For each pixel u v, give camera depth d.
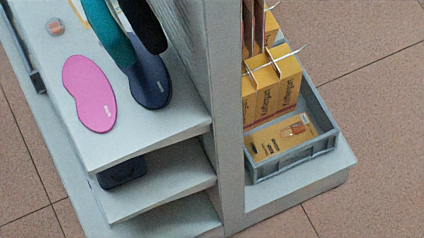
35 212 2.637
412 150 2.669
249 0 1.838
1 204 2.652
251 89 2.054
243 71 2.074
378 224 2.581
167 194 2.162
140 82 1.927
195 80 1.909
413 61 2.789
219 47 1.674
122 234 2.462
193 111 1.915
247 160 2.423
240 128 2.006
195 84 1.930
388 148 2.674
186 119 1.908
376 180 2.635
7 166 2.700
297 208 2.610
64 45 1.993
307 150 2.474
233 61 1.741
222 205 2.349
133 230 2.466
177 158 2.199
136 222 2.475
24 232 2.614
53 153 2.569
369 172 2.646
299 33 2.845
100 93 1.928
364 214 2.594
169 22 1.913
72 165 2.551
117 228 2.470
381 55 2.802
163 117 1.912
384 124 2.706
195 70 1.859
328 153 2.535
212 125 1.945
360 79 2.771
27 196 2.658
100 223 2.478
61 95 1.943
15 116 2.767
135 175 2.164
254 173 2.424
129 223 2.474
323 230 2.580
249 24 1.906
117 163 1.893
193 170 2.184
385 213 2.593
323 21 2.859
